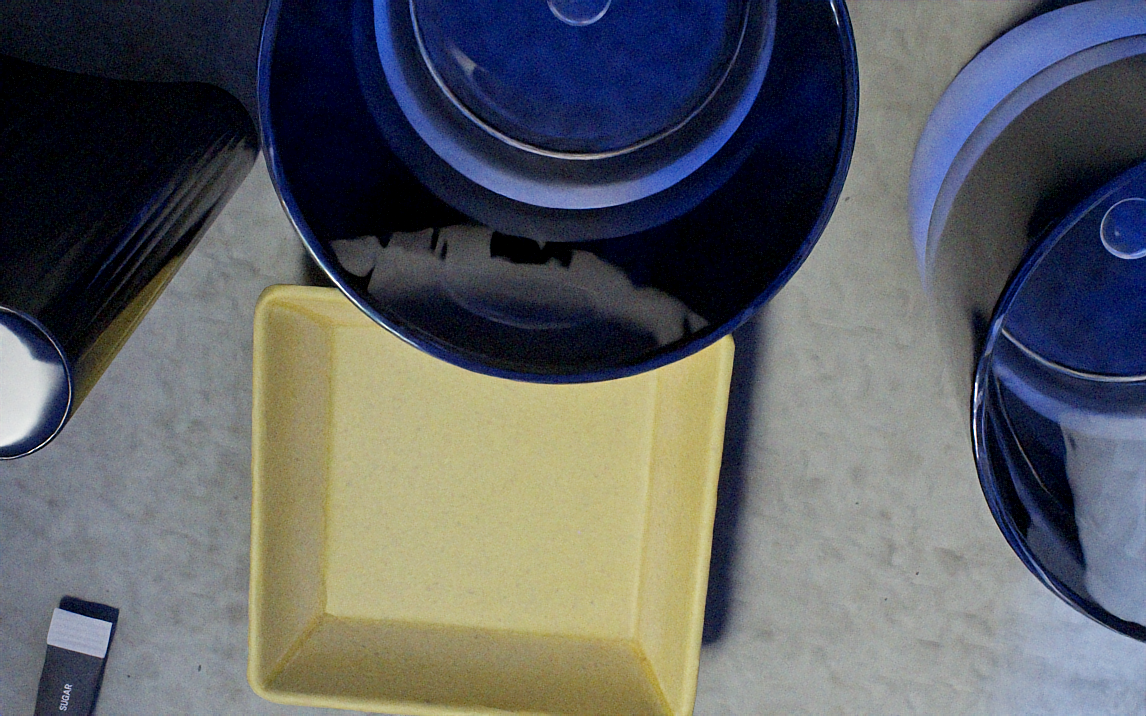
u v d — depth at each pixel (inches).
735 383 14.65
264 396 14.02
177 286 14.57
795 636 15.39
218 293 14.58
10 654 15.76
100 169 11.80
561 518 14.89
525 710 14.86
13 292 9.72
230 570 15.40
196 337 14.71
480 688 14.97
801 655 15.44
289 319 14.04
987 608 15.22
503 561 15.04
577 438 14.65
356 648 15.15
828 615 15.31
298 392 14.35
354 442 14.74
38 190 11.38
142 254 11.10
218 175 12.91
